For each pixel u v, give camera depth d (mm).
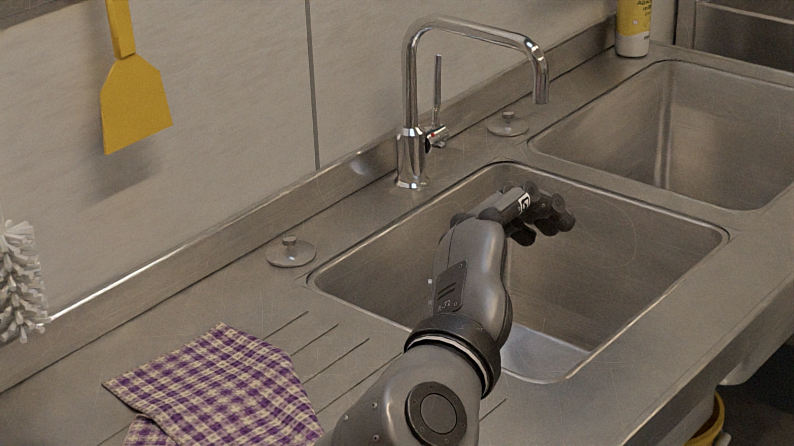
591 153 2222
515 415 1452
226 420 1441
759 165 2304
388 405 803
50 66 1459
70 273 1568
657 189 1911
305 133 1829
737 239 1775
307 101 1813
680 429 1826
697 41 2567
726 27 2515
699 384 1524
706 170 2378
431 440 799
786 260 1723
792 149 2251
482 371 861
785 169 2274
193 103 1645
